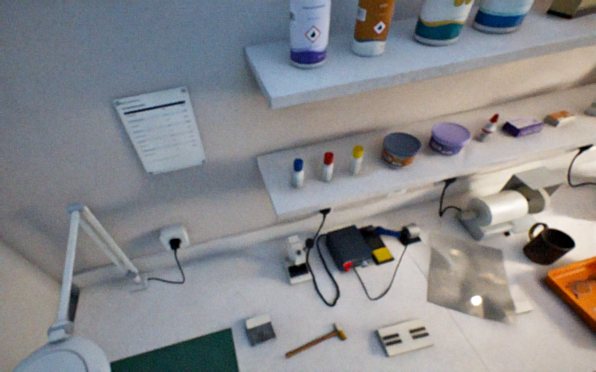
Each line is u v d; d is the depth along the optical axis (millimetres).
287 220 1013
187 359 814
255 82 628
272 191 684
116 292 969
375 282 926
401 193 986
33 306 829
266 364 794
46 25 474
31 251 829
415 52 497
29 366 497
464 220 1029
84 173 688
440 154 718
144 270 1001
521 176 948
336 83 446
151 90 588
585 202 1069
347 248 933
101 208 777
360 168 713
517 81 806
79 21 480
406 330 810
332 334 822
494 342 789
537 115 798
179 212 859
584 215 1032
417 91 748
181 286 967
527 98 855
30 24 468
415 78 470
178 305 924
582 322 806
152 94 587
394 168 704
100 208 776
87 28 489
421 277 925
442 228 1040
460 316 838
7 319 735
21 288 801
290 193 675
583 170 1171
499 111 824
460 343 792
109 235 858
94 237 775
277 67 497
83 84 549
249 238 1011
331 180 693
